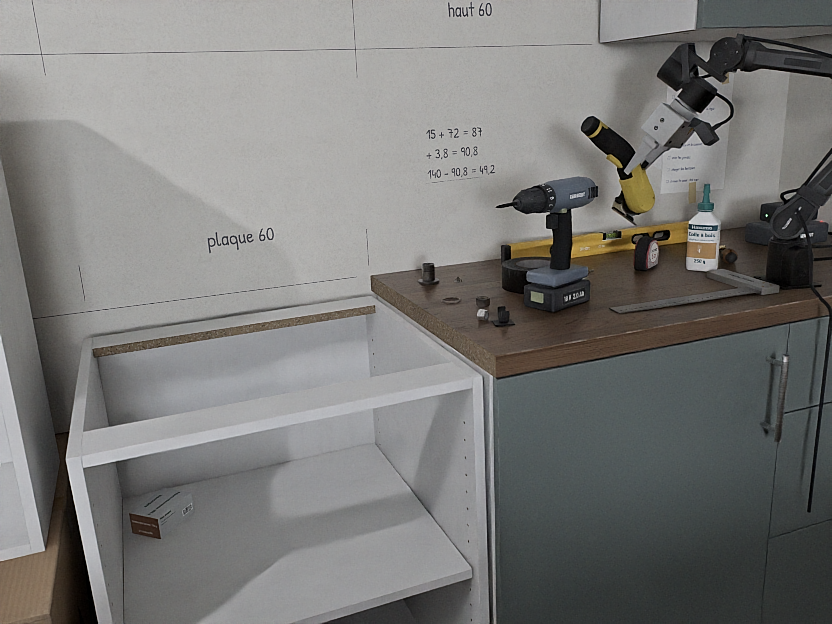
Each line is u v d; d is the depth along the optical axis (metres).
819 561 1.543
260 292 1.608
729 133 1.970
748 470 1.398
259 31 1.479
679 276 1.556
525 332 1.237
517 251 1.712
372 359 1.662
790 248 1.428
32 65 1.352
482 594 1.260
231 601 1.215
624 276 1.576
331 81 1.555
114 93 1.411
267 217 1.575
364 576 1.259
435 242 1.733
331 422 1.694
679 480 1.338
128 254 1.491
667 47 1.836
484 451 1.190
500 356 1.137
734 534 1.427
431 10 1.596
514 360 1.148
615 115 1.828
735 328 1.302
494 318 1.321
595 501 1.276
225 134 1.503
